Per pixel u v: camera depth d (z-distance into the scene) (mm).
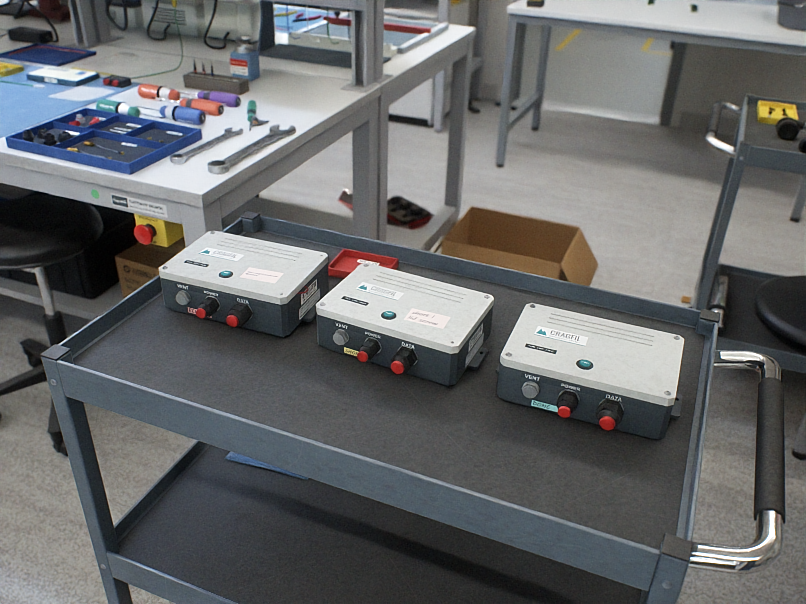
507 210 3454
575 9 3478
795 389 2375
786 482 2028
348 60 2087
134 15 2343
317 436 830
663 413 811
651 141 4299
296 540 1124
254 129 1612
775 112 2205
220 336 989
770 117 2115
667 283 2923
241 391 893
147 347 964
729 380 2406
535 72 5494
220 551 1104
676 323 1048
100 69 1970
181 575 1067
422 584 1064
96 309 2130
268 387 901
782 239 3276
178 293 1001
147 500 1169
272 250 1053
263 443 820
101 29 2198
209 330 1000
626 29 3338
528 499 760
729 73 4280
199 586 1052
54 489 1937
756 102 2280
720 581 1750
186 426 858
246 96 1809
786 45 3117
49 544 1789
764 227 3374
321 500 1193
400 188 3636
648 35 3313
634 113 4718
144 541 1115
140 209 1404
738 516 1921
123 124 1599
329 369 934
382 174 2072
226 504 1181
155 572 1044
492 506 731
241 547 1111
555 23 3449
